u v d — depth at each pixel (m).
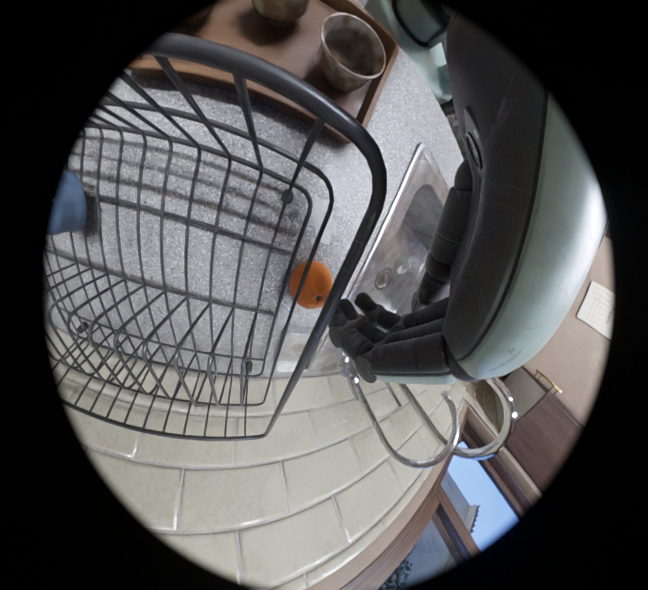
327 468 0.154
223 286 0.149
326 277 0.148
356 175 0.142
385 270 0.468
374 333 0.084
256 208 0.125
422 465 0.119
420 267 0.542
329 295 0.060
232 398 0.191
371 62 0.056
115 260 0.071
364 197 0.159
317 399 0.271
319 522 0.080
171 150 0.055
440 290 0.070
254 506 0.077
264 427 0.178
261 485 0.103
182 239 0.106
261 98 0.068
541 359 0.389
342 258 0.192
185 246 0.095
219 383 0.199
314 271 0.143
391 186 0.162
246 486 0.094
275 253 0.156
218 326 0.170
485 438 0.284
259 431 0.169
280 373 0.273
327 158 0.124
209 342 0.175
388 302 0.568
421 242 0.469
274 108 0.082
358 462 0.176
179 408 0.126
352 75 0.056
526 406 0.225
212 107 0.061
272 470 0.126
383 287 0.506
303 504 0.098
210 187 0.097
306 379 0.305
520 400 0.286
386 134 0.124
